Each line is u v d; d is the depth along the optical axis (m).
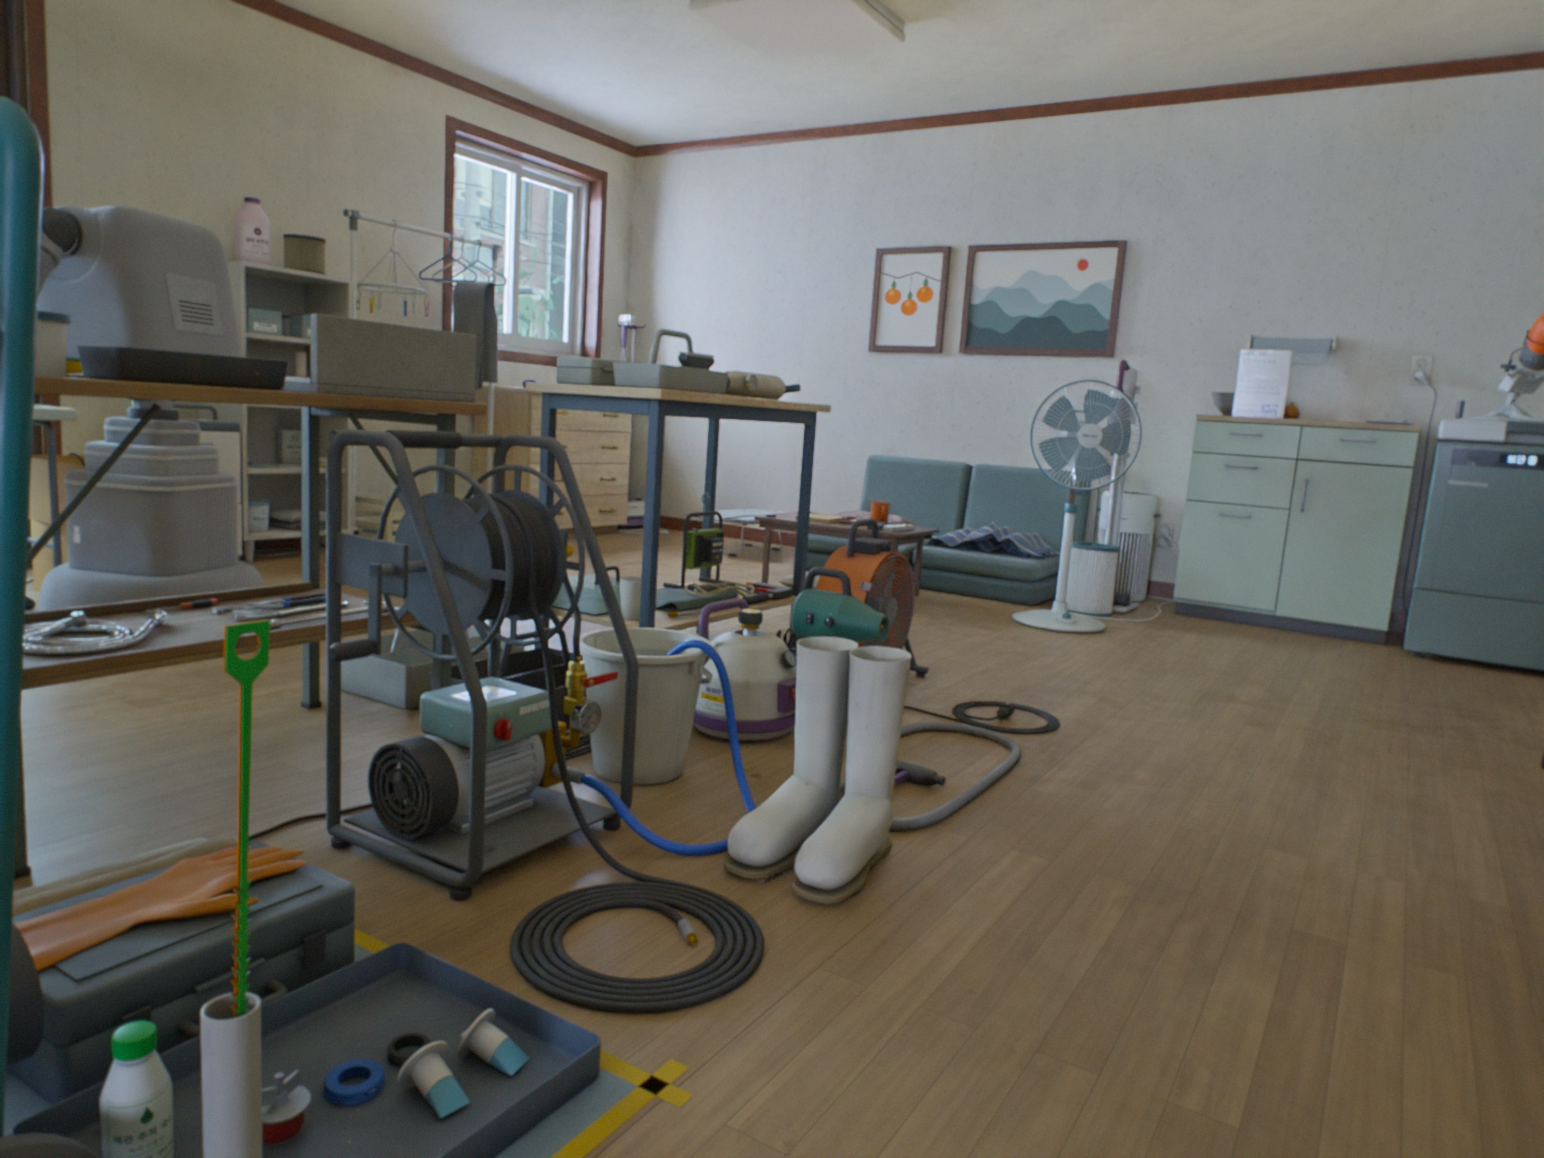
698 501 6.292
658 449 2.520
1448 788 2.328
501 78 5.086
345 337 1.792
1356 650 3.912
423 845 1.592
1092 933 1.535
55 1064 1.014
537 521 1.677
